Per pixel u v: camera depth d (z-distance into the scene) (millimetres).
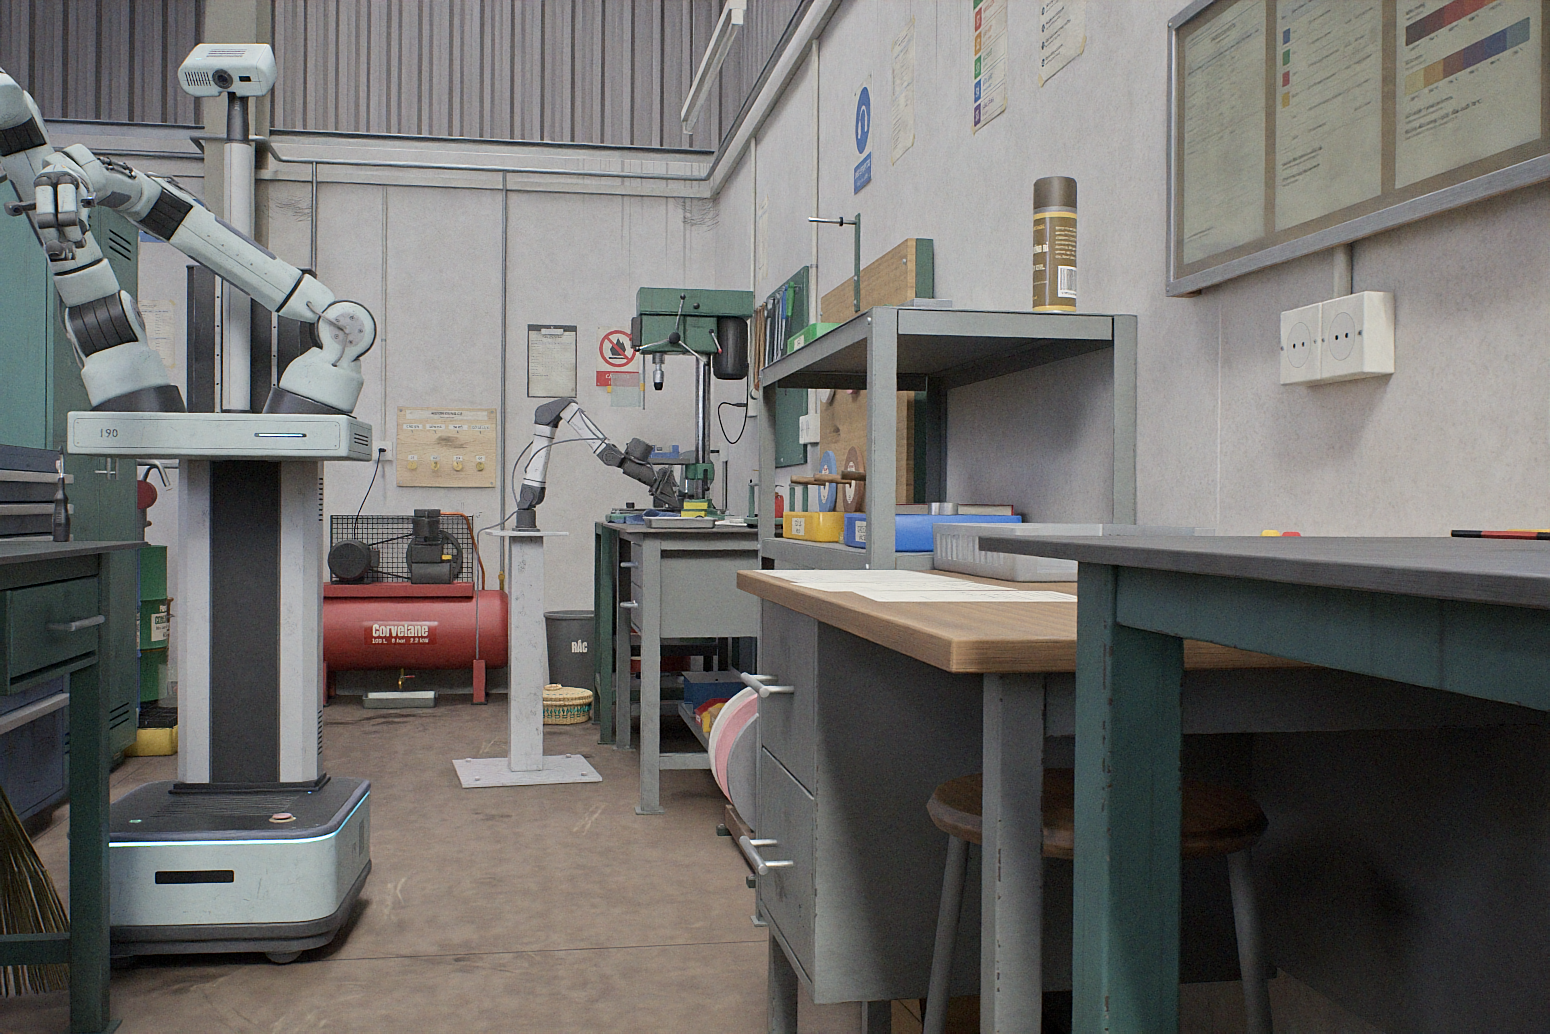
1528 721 1093
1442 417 1411
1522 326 1298
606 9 6839
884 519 2049
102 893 2334
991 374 2751
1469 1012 1274
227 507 3009
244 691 3017
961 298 2968
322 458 2854
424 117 6698
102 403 2740
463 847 3649
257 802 2905
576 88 6818
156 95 6470
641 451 4576
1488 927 1250
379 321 6516
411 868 3435
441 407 6552
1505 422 1320
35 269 3942
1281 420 1713
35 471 3873
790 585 1594
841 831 1577
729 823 3760
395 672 6544
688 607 4140
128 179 2480
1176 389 1989
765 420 3024
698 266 6766
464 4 6703
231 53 2861
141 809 2834
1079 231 2339
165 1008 2467
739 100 6935
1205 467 1903
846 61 4038
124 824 2701
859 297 3579
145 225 2626
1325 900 1506
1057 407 2432
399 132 6668
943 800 1322
